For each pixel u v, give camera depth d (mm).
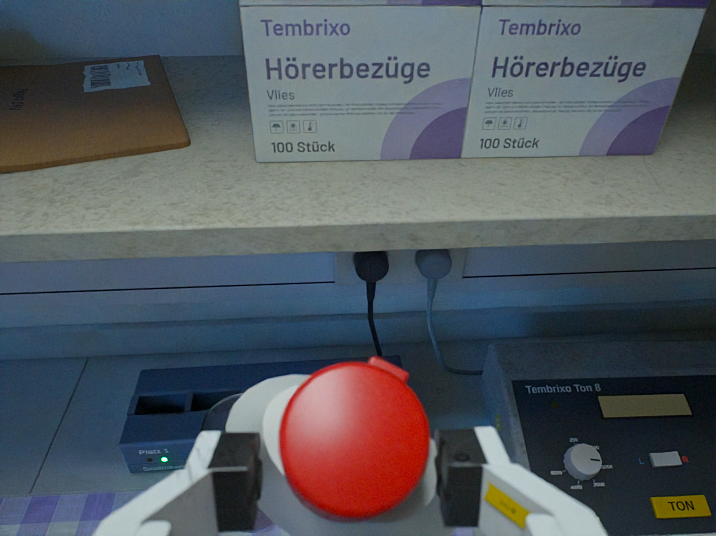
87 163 332
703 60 536
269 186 310
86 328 714
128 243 278
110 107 396
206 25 510
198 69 486
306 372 645
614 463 551
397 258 608
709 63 528
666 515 518
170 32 511
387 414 116
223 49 524
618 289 760
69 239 274
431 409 677
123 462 611
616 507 526
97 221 278
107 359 738
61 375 713
